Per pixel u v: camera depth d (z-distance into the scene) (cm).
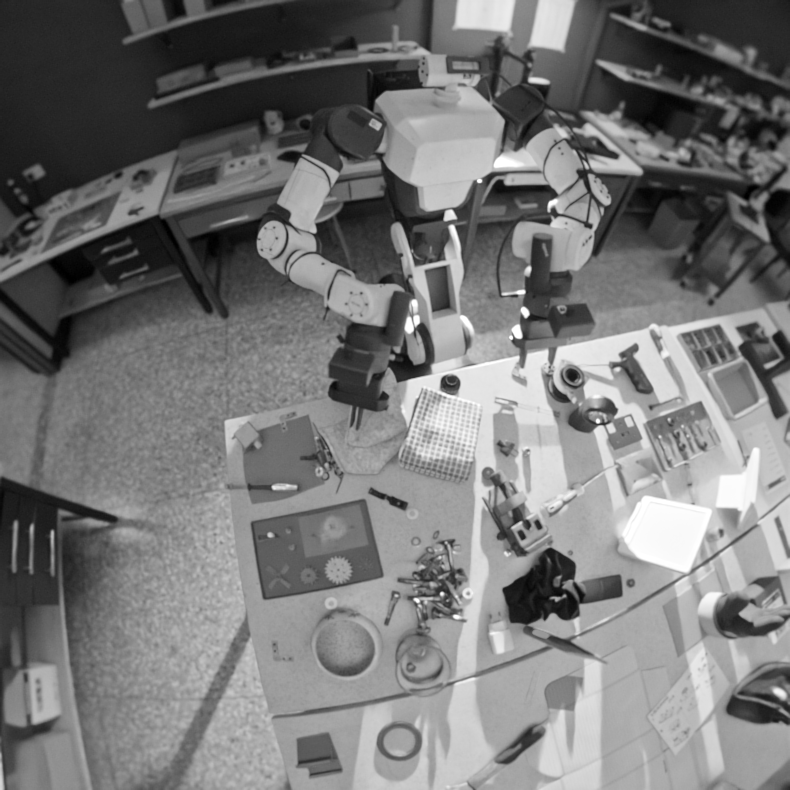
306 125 149.5
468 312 194.8
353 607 64.4
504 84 162.1
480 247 219.0
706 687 51.7
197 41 107.7
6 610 95.3
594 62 150.1
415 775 48.3
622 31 130.8
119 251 136.9
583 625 61.8
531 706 54.6
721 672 52.9
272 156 139.5
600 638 60.3
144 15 78.1
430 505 73.9
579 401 78.3
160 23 83.2
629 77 136.7
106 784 81.2
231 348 182.9
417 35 131.7
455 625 62.9
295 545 69.3
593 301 202.0
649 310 201.3
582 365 89.8
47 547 91.6
